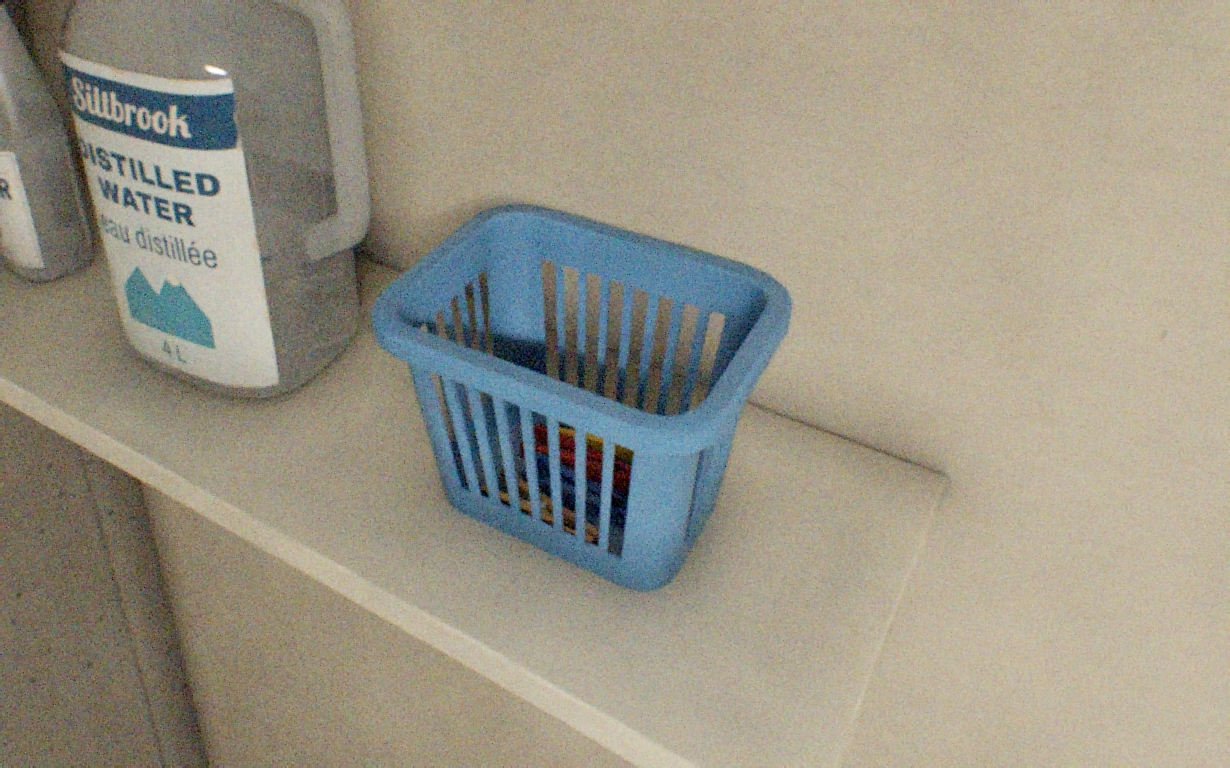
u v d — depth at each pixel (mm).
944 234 546
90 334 723
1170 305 500
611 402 465
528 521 549
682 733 466
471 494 564
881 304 582
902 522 570
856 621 516
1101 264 509
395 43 701
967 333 561
